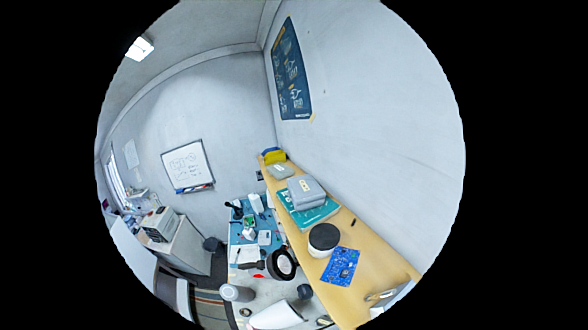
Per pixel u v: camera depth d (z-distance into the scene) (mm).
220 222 1118
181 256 487
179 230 691
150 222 411
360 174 236
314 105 360
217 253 965
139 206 593
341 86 216
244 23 330
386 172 157
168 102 583
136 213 550
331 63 205
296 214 302
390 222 134
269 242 575
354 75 163
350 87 191
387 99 116
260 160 886
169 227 573
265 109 920
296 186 359
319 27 150
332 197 367
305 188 339
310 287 258
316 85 308
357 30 75
